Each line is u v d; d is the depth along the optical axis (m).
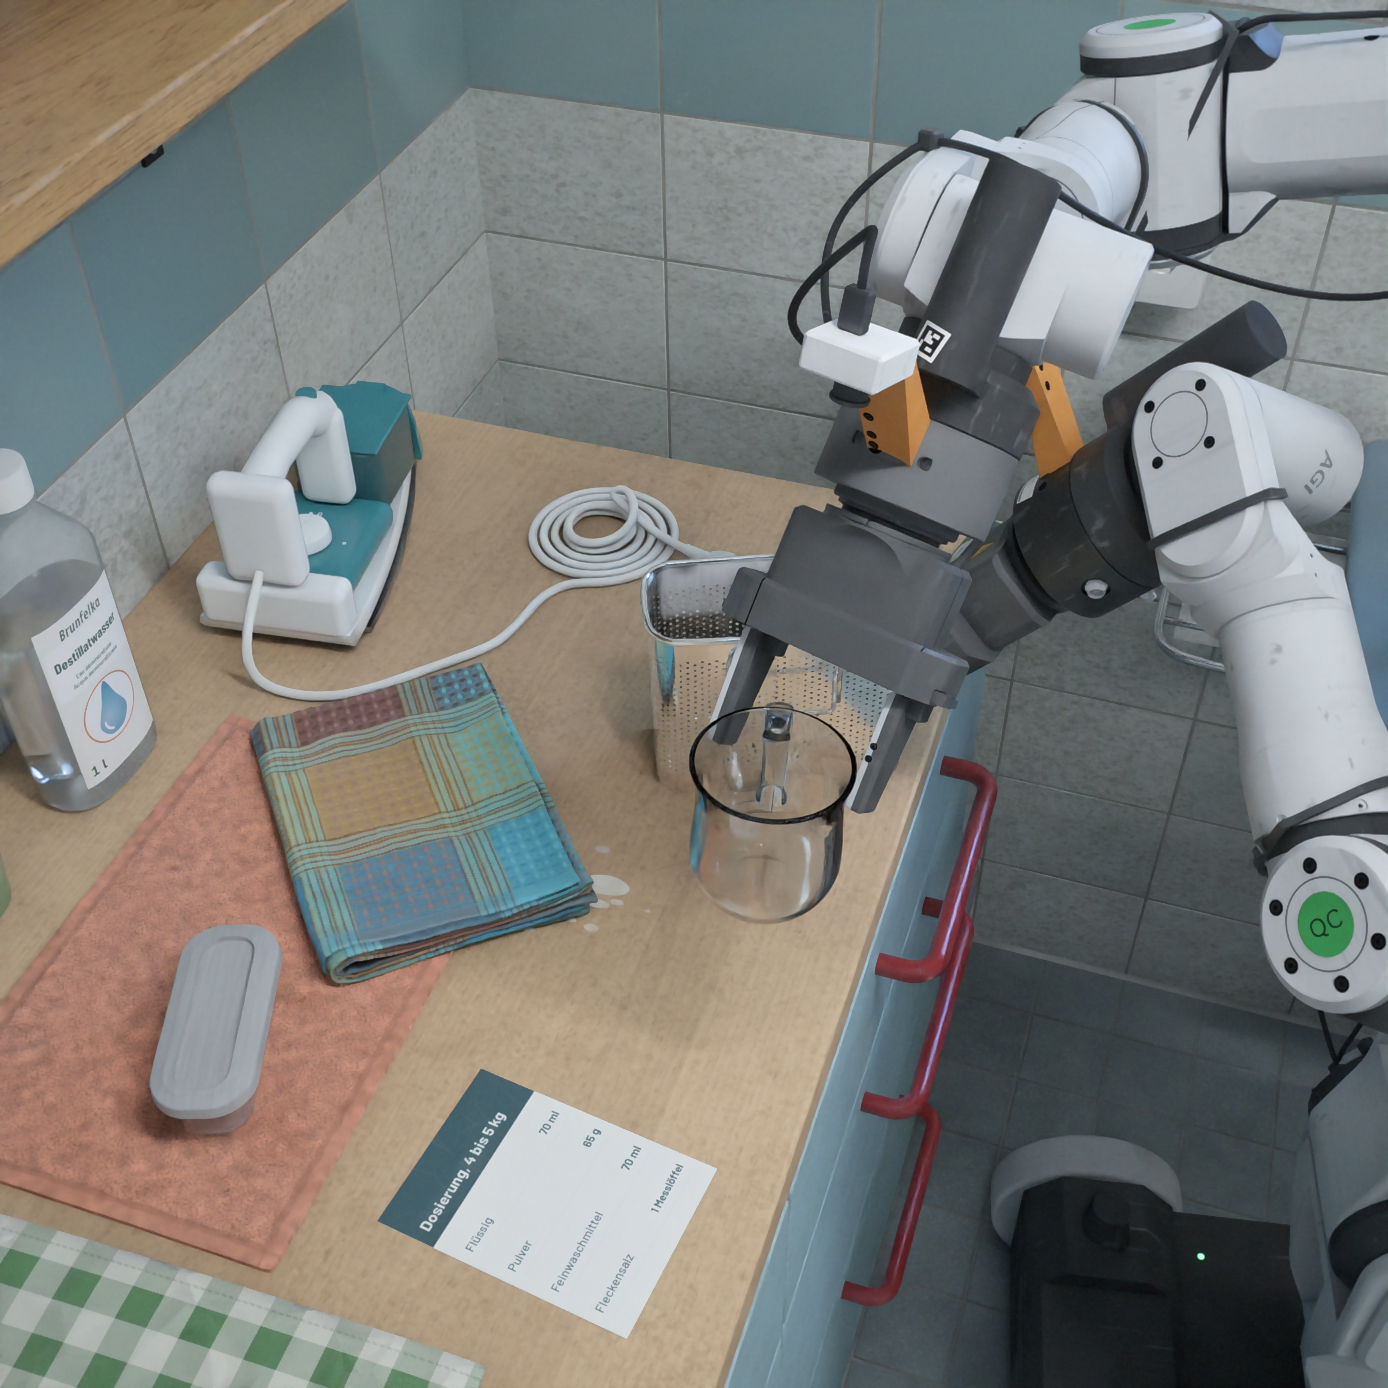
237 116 1.235
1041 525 0.904
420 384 1.625
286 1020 0.961
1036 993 2.103
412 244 1.545
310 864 1.025
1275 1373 1.569
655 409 1.769
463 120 1.591
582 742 1.131
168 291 1.200
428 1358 0.809
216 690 1.173
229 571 1.158
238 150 1.248
